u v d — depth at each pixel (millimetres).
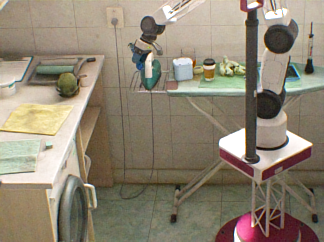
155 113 4144
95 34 3924
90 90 3579
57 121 3292
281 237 3620
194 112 4115
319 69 3720
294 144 3393
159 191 4308
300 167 4235
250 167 3272
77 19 3889
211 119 3749
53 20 3906
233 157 3359
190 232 3948
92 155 4270
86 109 4066
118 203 4224
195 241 3878
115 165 4360
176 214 4099
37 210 2935
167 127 4184
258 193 4235
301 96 3994
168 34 3881
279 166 3293
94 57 3886
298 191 4230
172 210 4134
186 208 4144
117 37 3920
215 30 3842
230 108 4078
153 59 3818
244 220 3759
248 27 2949
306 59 3876
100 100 4070
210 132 4173
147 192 4306
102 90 4041
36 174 2919
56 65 3726
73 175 3370
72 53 3998
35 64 3876
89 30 3915
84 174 3601
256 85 3092
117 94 4104
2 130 3247
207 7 3780
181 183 4370
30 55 4030
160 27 3324
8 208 2944
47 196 2898
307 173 4242
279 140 3358
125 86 4072
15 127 3265
